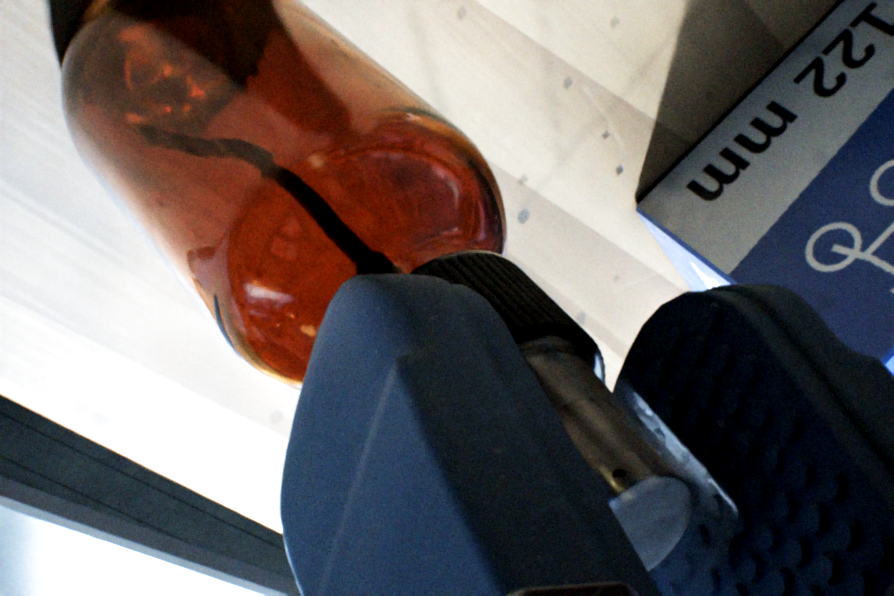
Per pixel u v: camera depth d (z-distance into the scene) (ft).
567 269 1.020
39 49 0.760
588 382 0.543
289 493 0.542
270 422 0.953
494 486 0.415
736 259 0.956
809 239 0.938
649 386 0.578
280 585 1.318
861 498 0.472
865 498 0.470
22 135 0.777
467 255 0.583
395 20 0.859
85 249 0.828
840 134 0.969
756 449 0.519
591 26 0.932
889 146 0.946
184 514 4.965
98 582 1.191
